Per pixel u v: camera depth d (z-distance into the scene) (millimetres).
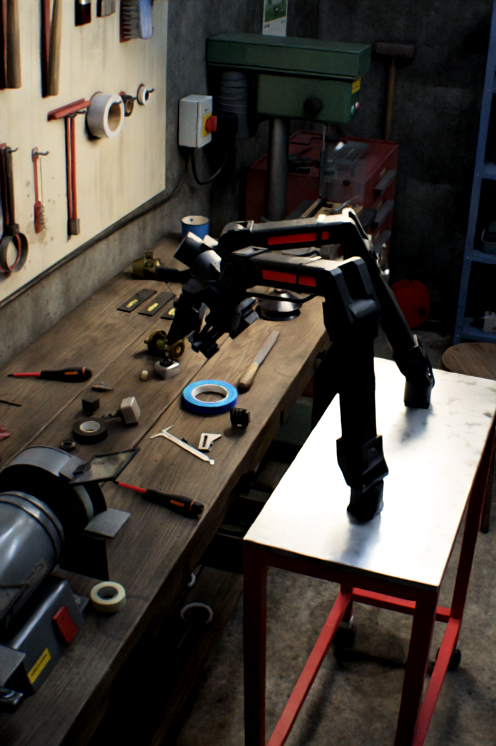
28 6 1863
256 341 2282
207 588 2445
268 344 2254
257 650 1651
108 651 1304
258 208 3541
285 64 2908
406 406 1999
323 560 1517
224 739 2200
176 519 1617
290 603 2701
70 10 2039
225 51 2934
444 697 2396
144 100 2493
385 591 1511
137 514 1618
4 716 1159
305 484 1708
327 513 1633
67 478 1313
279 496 1667
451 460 1820
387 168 3833
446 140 4275
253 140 3595
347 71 2874
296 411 3631
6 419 1858
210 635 2281
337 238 1832
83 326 2281
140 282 2557
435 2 4026
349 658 2509
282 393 2061
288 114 2992
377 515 1639
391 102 4207
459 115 4213
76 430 1814
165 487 1701
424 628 1519
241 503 2689
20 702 1182
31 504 1270
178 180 2933
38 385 1997
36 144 2018
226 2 3041
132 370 2098
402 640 2592
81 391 1996
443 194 4384
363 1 4095
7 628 1209
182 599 2400
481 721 2321
